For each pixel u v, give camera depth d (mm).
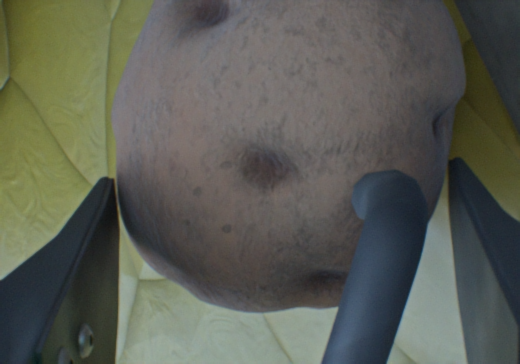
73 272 238
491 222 244
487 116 282
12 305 227
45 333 218
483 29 281
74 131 386
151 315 380
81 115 383
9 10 397
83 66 377
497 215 247
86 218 257
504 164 281
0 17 401
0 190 421
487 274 234
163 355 379
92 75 375
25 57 396
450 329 302
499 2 277
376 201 118
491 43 280
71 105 385
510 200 282
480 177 286
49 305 226
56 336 223
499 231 241
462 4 284
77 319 238
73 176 391
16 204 416
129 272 383
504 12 277
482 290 240
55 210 401
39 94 394
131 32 359
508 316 218
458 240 263
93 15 369
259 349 348
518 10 274
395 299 113
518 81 278
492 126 281
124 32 361
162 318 376
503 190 283
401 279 113
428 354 308
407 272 113
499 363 229
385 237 113
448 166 273
